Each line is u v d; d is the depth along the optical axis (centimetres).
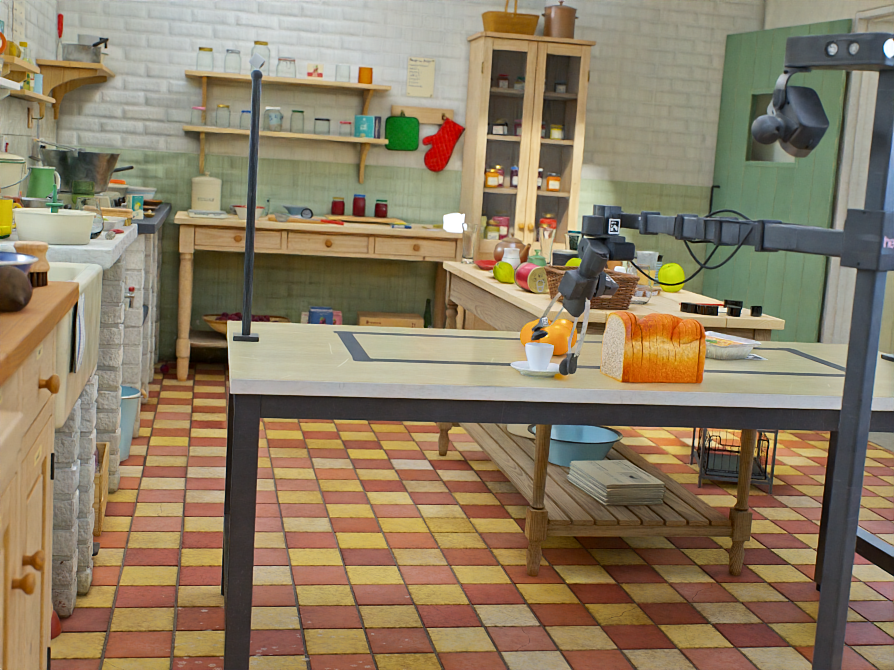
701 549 381.9
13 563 179.3
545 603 325.6
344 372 246.5
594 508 358.7
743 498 354.7
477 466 468.6
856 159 597.2
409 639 294.6
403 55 654.2
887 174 193.0
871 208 195.1
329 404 237.3
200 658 275.8
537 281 372.6
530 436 446.3
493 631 303.3
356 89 643.3
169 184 640.6
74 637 282.7
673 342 259.7
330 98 650.0
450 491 430.7
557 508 356.2
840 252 204.0
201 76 617.6
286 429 510.6
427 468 460.5
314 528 377.5
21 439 132.0
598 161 683.9
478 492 431.9
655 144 689.0
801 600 340.8
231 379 232.0
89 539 311.7
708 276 696.9
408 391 238.9
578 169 647.2
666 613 323.6
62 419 227.7
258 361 252.9
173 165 639.7
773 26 677.3
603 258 239.9
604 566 359.2
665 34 680.3
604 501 362.6
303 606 311.6
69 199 485.2
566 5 645.5
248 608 240.4
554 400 244.9
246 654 241.8
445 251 614.4
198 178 622.5
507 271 397.9
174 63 631.8
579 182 648.3
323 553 354.3
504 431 456.8
